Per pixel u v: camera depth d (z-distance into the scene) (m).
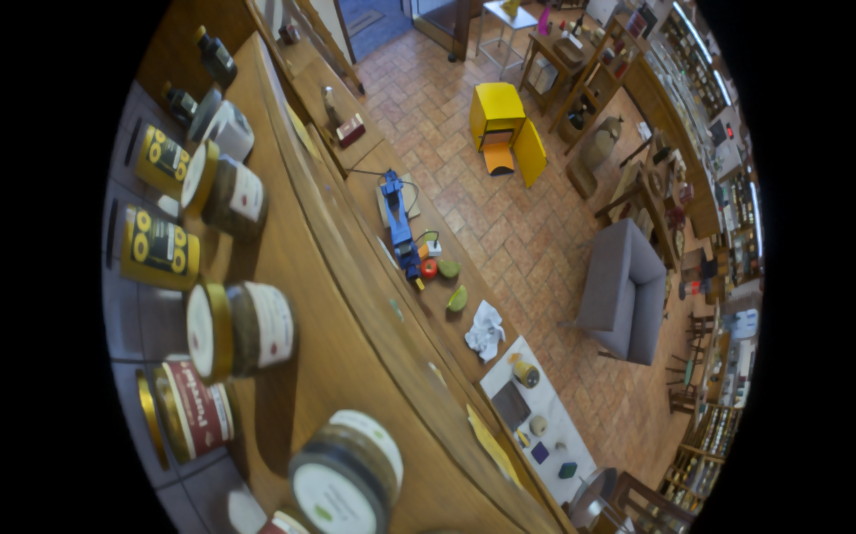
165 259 0.076
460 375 0.424
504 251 1.723
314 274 0.132
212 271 0.132
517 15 1.405
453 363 0.428
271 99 0.158
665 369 1.481
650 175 0.974
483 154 1.826
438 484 0.112
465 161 1.835
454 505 0.109
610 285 1.067
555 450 0.683
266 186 0.142
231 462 0.101
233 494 0.076
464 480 0.112
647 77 1.484
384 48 2.084
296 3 0.922
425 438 0.117
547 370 1.581
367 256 0.459
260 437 0.112
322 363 0.124
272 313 0.097
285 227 0.137
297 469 0.066
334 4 1.268
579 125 1.605
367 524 0.063
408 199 0.825
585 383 1.547
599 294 1.162
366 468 0.076
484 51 1.907
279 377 0.121
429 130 1.883
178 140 0.151
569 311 1.647
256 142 0.150
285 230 0.136
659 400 1.423
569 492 0.635
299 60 1.000
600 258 1.269
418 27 2.080
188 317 0.053
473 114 1.715
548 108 1.950
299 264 0.133
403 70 2.011
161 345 0.068
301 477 0.065
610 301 1.023
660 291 0.955
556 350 1.603
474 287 0.788
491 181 1.808
